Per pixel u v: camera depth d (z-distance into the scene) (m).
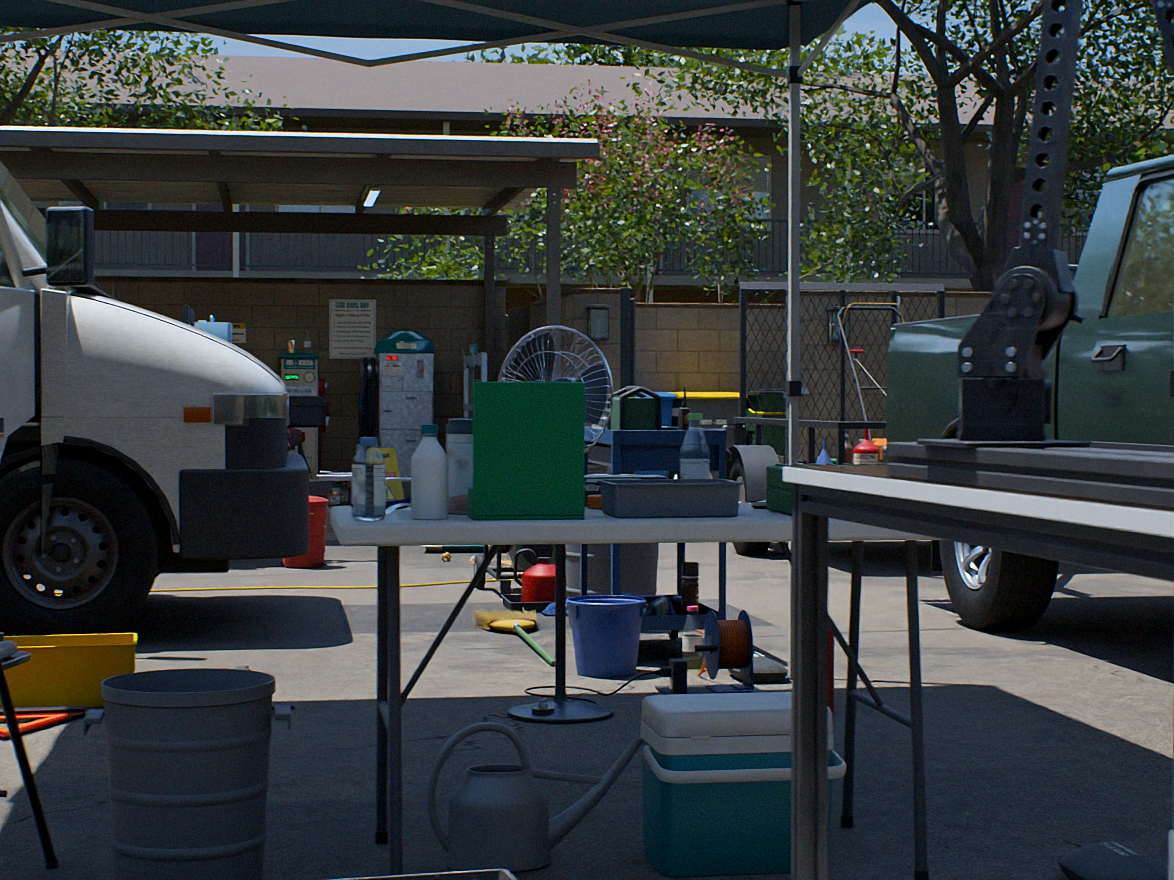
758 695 4.210
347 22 6.558
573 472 3.825
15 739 3.873
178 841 3.736
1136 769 5.156
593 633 6.805
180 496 7.628
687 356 18.048
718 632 6.344
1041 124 2.055
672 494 3.874
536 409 3.810
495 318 17.959
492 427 3.798
